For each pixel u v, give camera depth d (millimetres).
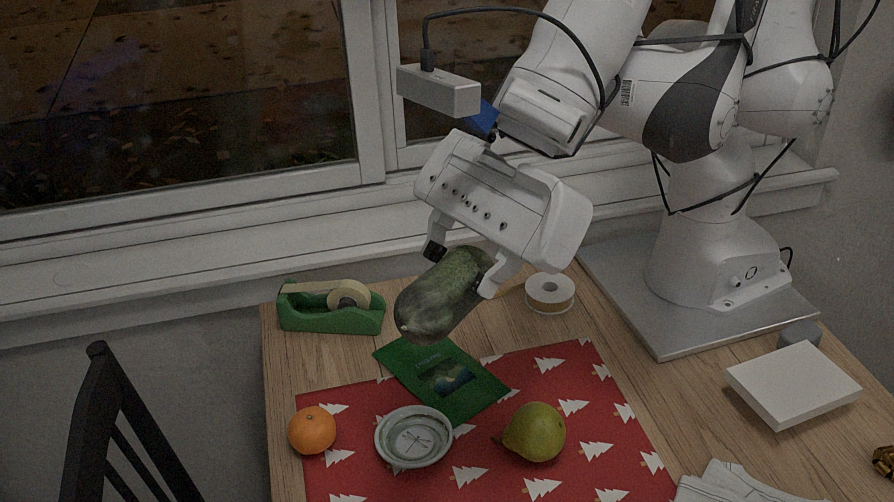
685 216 1031
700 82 651
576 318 1099
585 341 1058
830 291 1541
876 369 1752
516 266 648
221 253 1174
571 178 1326
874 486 844
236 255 1168
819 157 1318
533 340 1063
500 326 1090
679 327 1055
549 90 635
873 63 1227
